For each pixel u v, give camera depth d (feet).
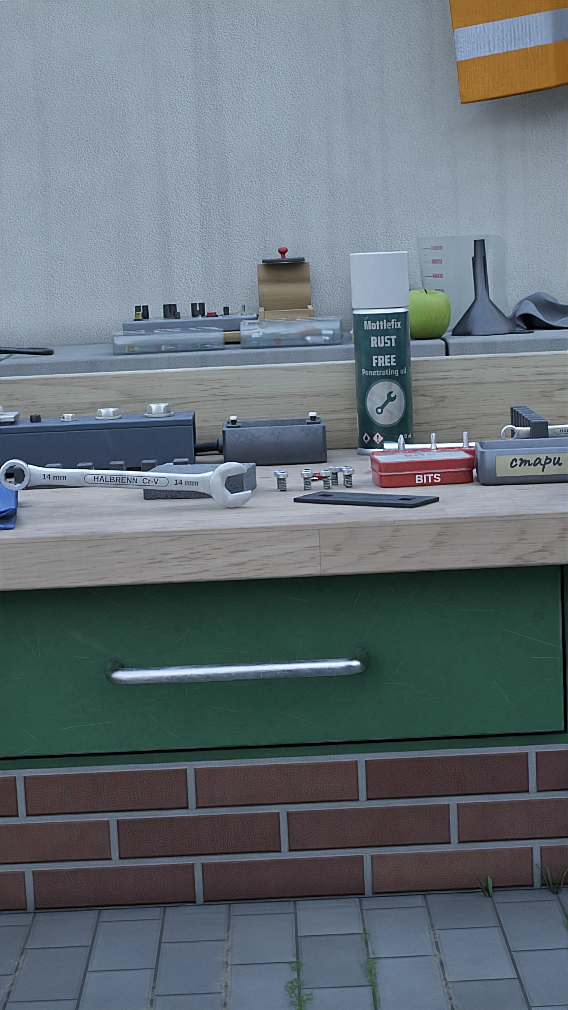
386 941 9.191
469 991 8.542
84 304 10.509
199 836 9.748
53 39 10.309
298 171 10.418
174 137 10.387
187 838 9.749
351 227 10.463
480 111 10.381
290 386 5.841
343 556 4.479
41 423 5.562
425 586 4.657
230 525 4.470
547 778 9.721
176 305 10.207
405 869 9.782
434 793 9.727
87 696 4.688
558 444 5.086
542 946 9.030
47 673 4.680
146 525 4.513
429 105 10.374
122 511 4.761
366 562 4.481
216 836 9.749
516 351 9.318
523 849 9.772
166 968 8.980
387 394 5.626
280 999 8.554
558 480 4.894
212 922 9.555
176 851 9.759
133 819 9.733
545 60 9.991
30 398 5.840
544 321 9.821
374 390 5.631
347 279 10.502
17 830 9.736
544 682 4.693
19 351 9.568
